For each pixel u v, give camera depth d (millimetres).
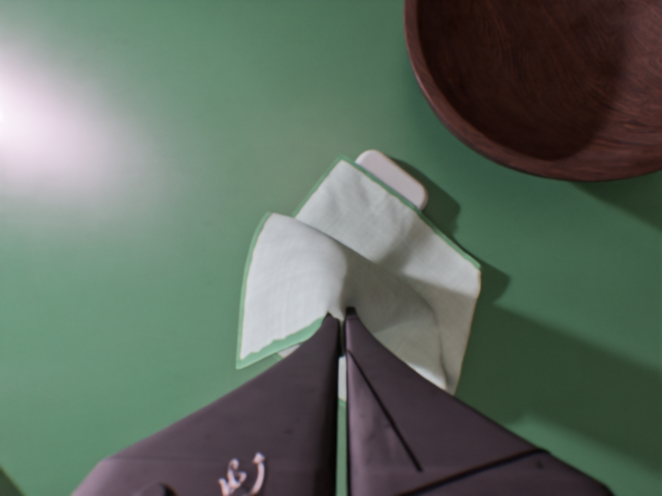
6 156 302
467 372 253
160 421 274
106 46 298
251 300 148
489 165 261
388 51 274
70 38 302
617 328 245
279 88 281
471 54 252
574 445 243
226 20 289
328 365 68
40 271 292
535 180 257
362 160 259
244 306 151
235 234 277
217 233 279
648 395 241
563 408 246
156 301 280
